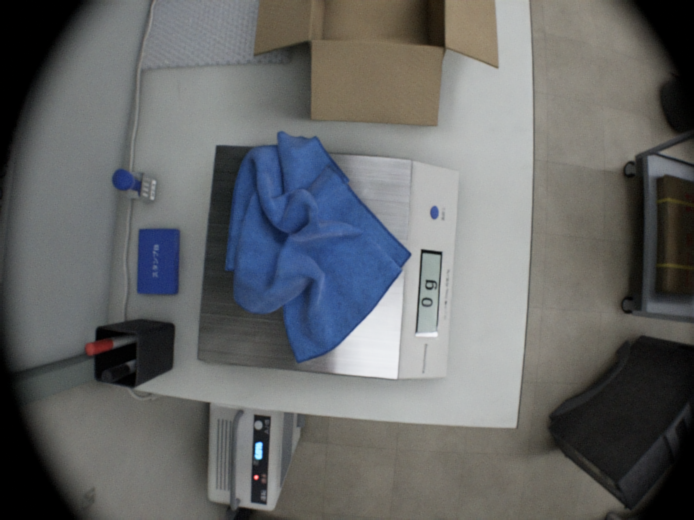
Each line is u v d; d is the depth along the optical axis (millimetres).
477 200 530
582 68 1406
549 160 1391
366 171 461
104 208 498
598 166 1390
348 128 534
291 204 424
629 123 1397
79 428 474
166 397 759
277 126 534
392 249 455
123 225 530
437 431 1353
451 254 495
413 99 434
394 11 533
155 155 533
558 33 1412
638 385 1134
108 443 548
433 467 1348
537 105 1399
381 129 534
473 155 532
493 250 527
